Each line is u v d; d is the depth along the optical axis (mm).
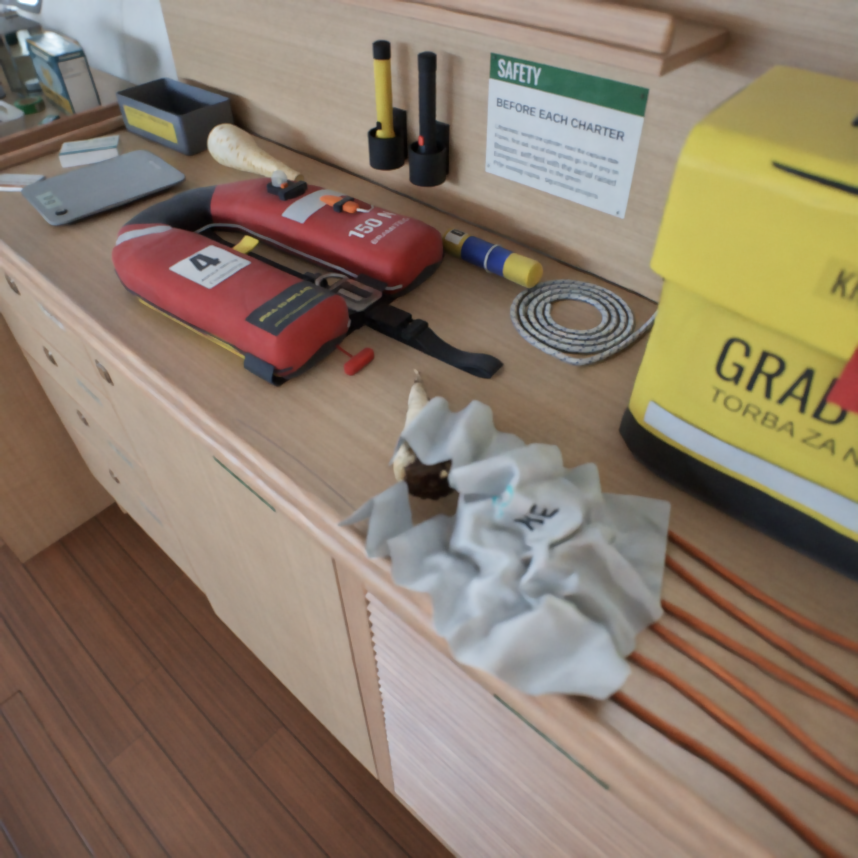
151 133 1133
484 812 770
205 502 852
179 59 1200
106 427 1062
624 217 755
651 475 593
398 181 982
